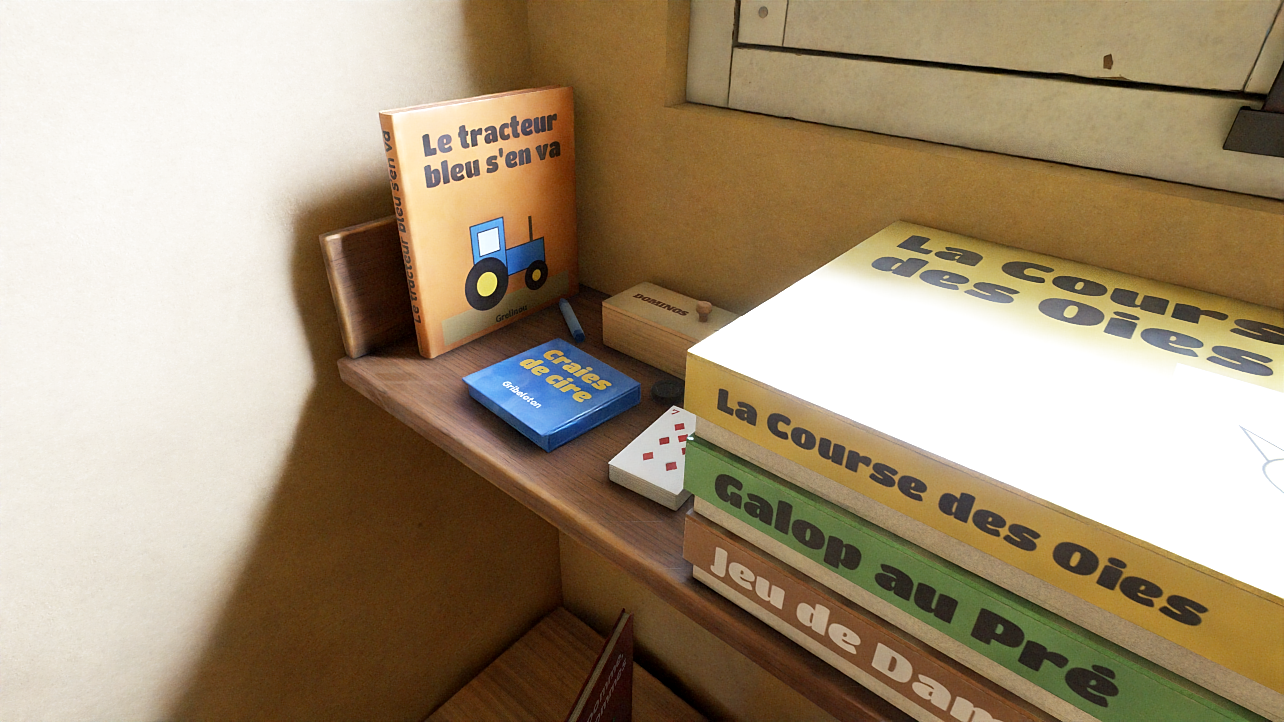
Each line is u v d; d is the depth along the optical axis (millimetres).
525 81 713
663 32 593
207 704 675
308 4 529
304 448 660
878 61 518
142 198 489
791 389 309
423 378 606
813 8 534
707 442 360
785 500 334
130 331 512
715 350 339
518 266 680
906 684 329
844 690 354
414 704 926
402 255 632
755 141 576
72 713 576
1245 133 389
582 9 640
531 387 560
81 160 456
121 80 457
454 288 627
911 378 320
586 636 1015
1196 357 342
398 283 639
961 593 288
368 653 824
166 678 632
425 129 549
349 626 785
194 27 478
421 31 607
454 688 984
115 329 504
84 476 522
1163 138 425
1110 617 255
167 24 466
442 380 603
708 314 604
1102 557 243
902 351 342
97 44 442
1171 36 405
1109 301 398
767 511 345
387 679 867
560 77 691
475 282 644
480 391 554
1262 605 216
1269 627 217
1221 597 223
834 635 348
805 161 553
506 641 1047
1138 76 422
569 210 708
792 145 555
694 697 981
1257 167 402
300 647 741
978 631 290
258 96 524
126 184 479
